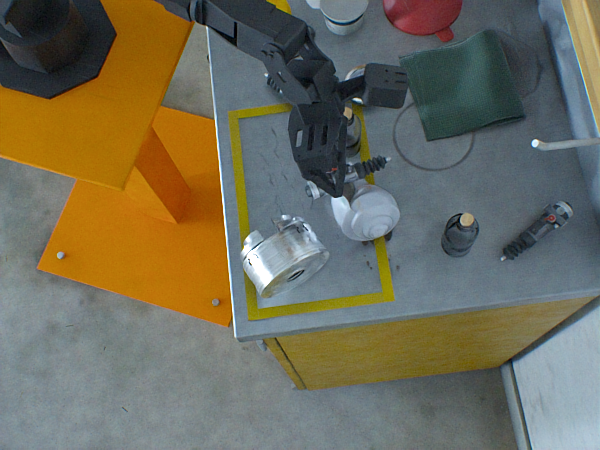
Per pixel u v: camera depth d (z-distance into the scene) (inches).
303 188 38.85
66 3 44.96
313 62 30.79
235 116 40.56
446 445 67.38
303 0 42.80
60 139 45.52
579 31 28.78
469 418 68.01
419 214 37.86
